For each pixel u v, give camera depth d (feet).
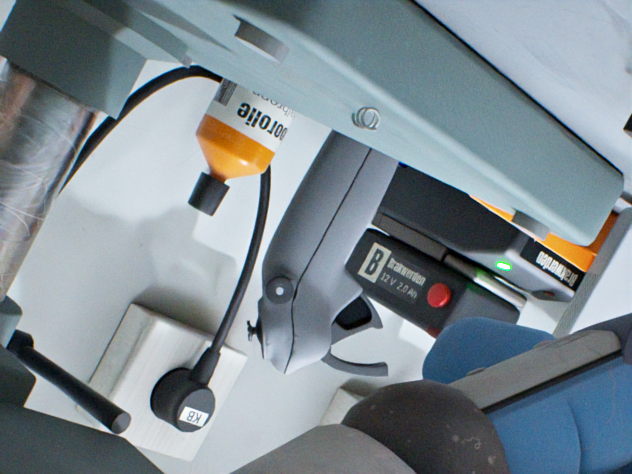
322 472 0.364
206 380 2.661
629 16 0.877
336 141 2.114
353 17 1.169
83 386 1.974
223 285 2.816
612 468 0.427
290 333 2.134
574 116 1.348
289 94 1.743
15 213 1.861
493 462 0.388
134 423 2.671
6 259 1.886
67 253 2.528
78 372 2.668
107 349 2.682
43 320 2.559
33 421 1.792
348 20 1.166
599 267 1.715
